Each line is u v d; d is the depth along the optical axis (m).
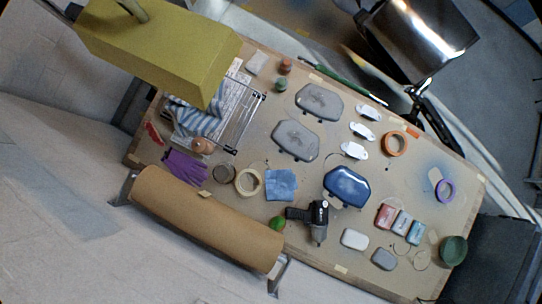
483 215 0.949
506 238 0.768
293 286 0.673
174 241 0.577
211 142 0.935
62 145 0.727
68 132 0.906
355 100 0.970
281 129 0.937
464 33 1.059
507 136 1.879
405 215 0.922
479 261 0.852
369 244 0.939
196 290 0.429
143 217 0.607
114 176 0.766
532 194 1.850
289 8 1.925
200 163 0.939
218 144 0.910
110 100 1.623
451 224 0.944
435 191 0.947
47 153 0.592
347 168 0.949
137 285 0.352
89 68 1.290
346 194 0.924
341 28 1.917
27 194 0.370
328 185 0.929
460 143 1.872
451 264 0.886
